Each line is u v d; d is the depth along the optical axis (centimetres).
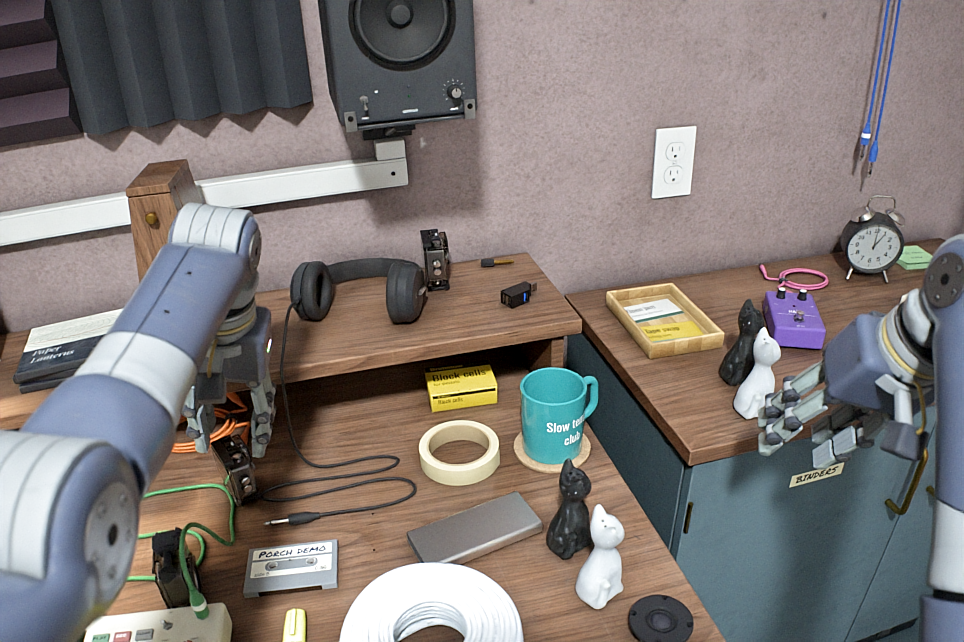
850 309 107.5
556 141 104.0
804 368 94.1
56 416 37.2
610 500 82.9
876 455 91.7
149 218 75.5
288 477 89.0
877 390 52.8
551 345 93.8
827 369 55.8
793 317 98.6
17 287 94.5
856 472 92.4
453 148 100.7
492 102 98.7
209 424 75.6
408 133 97.4
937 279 45.2
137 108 84.2
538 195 107.7
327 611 70.8
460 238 108.1
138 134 88.9
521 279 102.0
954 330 43.1
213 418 76.4
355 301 98.4
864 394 53.6
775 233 122.4
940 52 111.7
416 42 71.1
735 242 121.2
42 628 27.5
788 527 94.5
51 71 78.7
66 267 95.0
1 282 93.5
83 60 78.8
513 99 99.2
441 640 67.4
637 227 114.8
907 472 96.0
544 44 96.2
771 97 108.7
